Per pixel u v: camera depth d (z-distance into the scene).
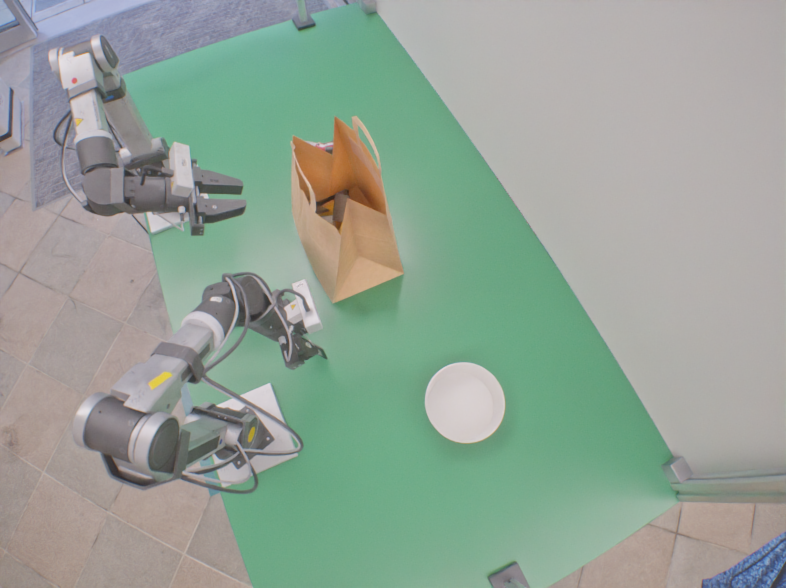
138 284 1.821
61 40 2.498
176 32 2.490
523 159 0.944
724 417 0.658
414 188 1.067
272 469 0.808
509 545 0.758
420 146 1.120
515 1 0.748
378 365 0.892
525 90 0.837
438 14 1.015
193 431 0.582
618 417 0.852
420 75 1.228
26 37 2.492
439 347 0.908
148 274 1.840
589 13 0.609
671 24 0.495
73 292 1.801
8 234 1.918
